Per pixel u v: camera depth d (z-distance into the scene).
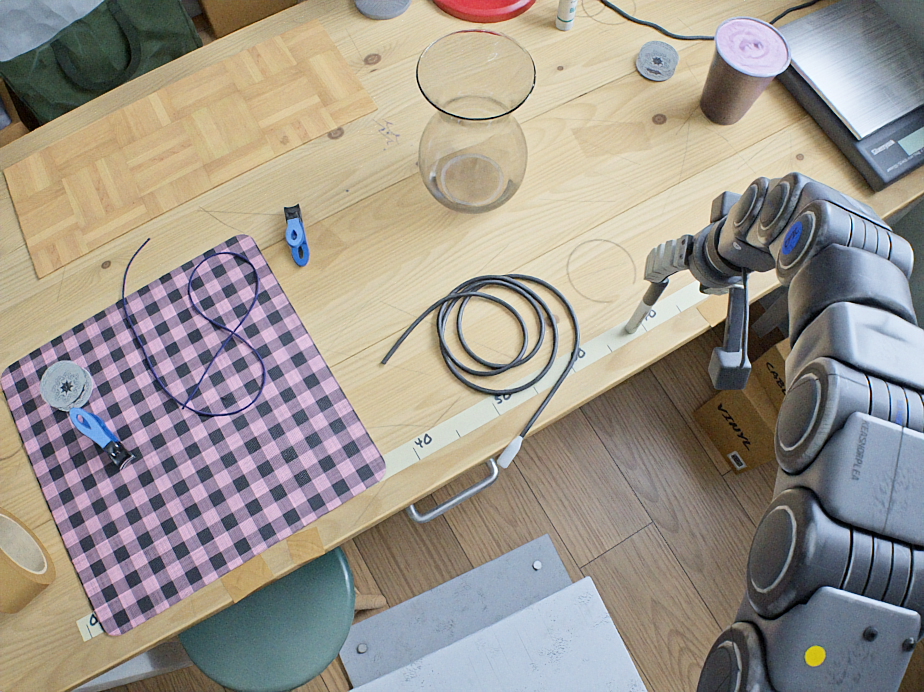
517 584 1.407
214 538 0.717
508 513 1.467
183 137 0.881
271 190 0.858
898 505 0.228
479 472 1.495
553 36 0.942
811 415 0.251
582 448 1.513
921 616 0.218
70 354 0.783
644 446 1.515
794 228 0.332
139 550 0.712
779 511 0.247
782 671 0.221
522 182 0.863
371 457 0.747
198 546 0.714
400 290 0.814
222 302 0.805
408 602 1.394
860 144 0.848
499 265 0.825
